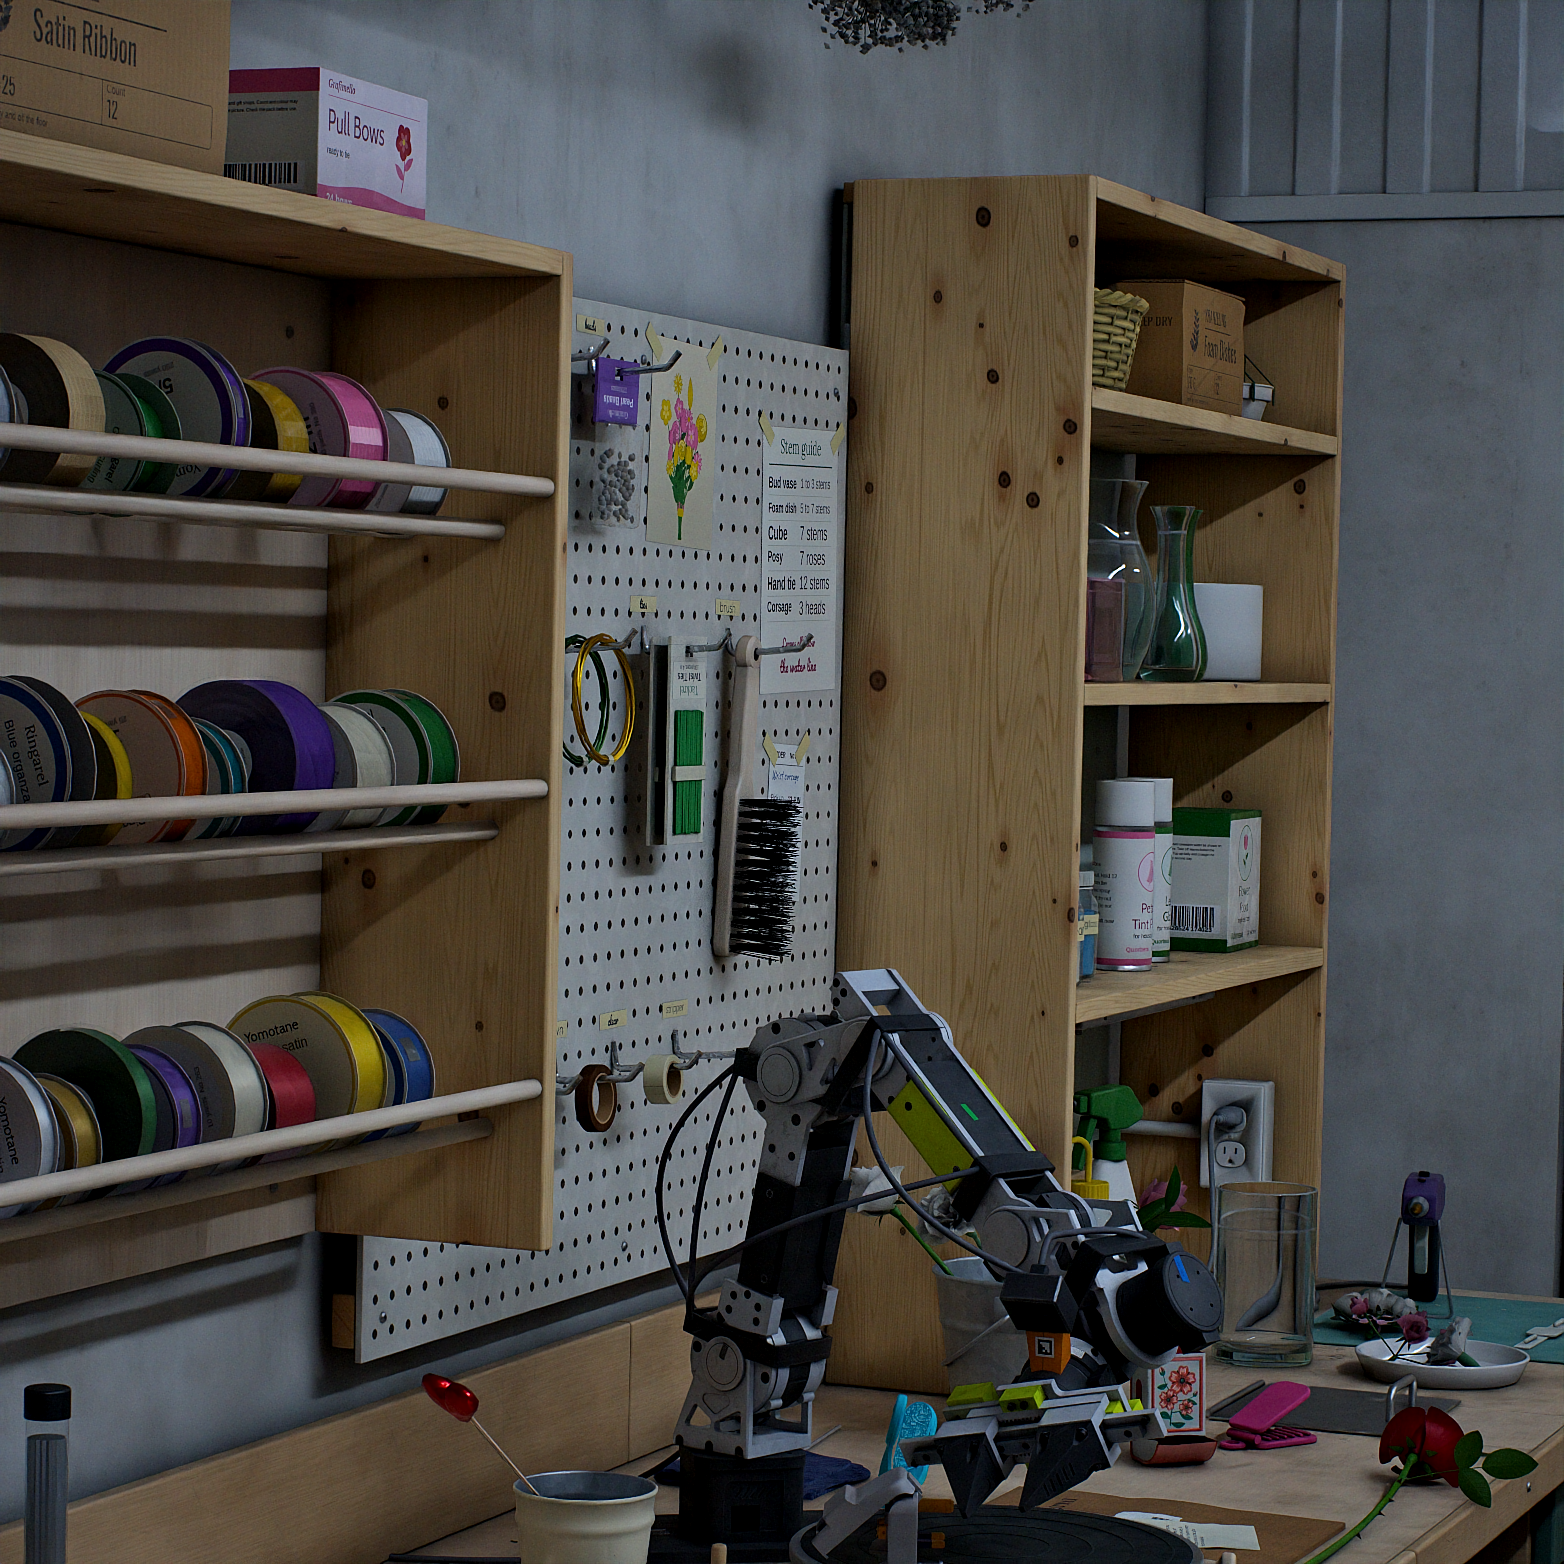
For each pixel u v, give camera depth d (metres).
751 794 3.498
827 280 3.761
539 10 3.203
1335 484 4.430
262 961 2.828
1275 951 4.377
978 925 3.706
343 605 2.889
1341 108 4.747
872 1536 2.949
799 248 3.698
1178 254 4.168
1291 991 4.463
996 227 3.683
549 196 3.231
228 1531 2.796
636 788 3.336
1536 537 4.667
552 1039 2.842
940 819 3.719
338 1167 2.655
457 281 2.846
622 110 3.348
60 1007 2.596
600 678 3.199
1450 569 4.708
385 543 2.874
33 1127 2.315
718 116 3.524
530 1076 2.839
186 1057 2.522
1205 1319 2.819
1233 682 4.287
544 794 2.825
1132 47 4.545
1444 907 4.721
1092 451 4.419
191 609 2.725
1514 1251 4.698
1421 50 4.702
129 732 2.456
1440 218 4.701
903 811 3.733
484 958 2.851
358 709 2.701
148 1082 2.424
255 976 2.820
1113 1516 3.041
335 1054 2.649
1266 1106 4.443
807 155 3.707
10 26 2.216
